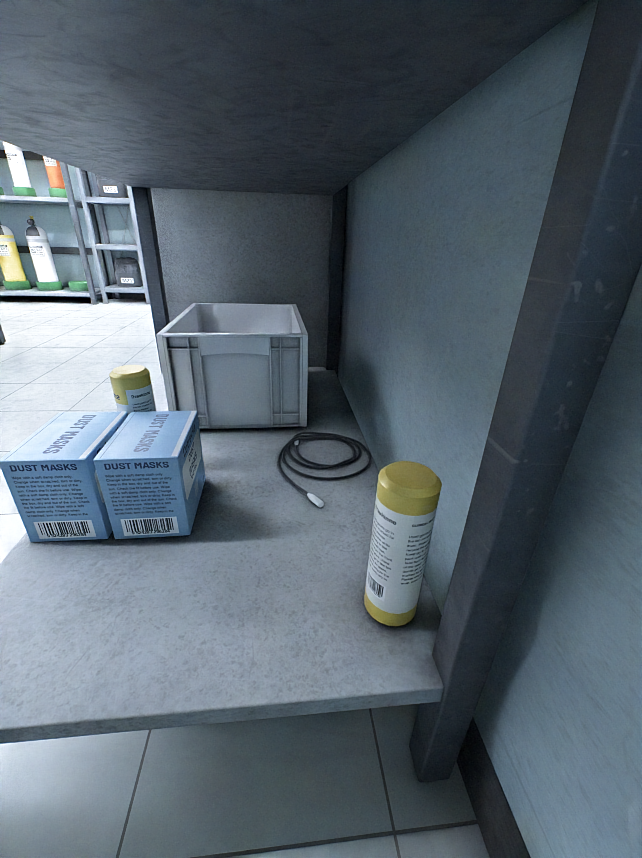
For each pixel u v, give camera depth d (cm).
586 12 26.4
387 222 74.8
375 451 87.6
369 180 88.6
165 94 33.3
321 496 65.0
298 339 78.9
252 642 41.2
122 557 51.5
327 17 20.9
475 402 42.4
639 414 23.1
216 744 49.4
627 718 24.2
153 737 49.9
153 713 34.8
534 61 31.8
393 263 71.4
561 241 21.0
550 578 31.0
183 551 52.8
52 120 42.2
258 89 31.5
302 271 122.0
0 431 124.2
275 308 111.5
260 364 80.2
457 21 20.9
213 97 33.6
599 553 26.2
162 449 51.1
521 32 21.8
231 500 63.3
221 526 57.5
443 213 49.6
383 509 37.3
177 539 54.8
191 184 91.7
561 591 29.8
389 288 74.3
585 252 19.8
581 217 19.6
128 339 236.5
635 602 23.5
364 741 50.2
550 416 24.1
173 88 31.8
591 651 27.0
